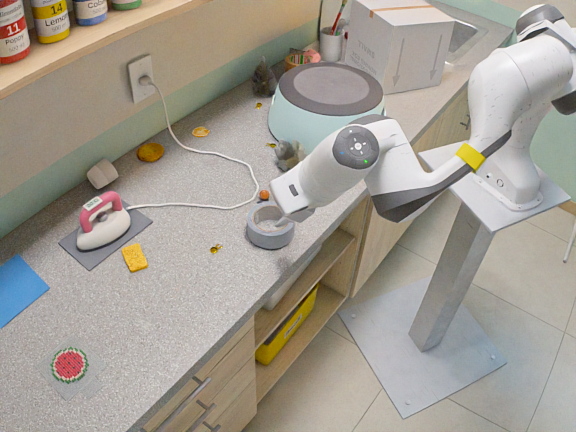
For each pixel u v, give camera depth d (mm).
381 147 740
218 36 1450
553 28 759
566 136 2399
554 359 1904
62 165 1164
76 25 910
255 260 1087
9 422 738
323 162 736
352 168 713
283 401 1742
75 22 922
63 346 882
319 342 1943
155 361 884
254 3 1515
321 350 1916
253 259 1088
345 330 1992
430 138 1848
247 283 1039
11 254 1037
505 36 2169
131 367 869
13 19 737
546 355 1920
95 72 1126
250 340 1194
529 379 1834
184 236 1124
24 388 799
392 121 796
